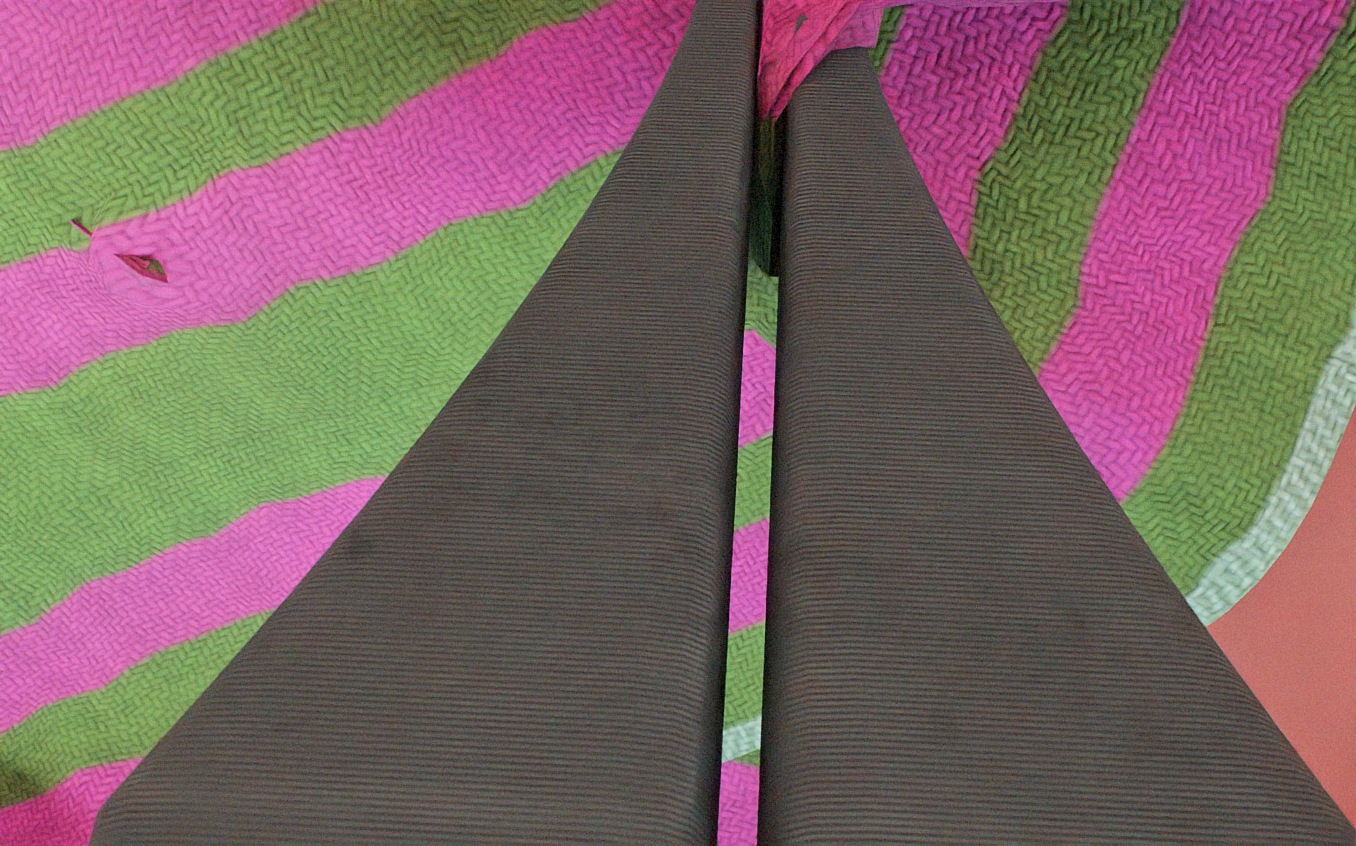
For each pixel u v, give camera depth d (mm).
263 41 163
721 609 106
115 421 190
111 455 193
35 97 169
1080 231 164
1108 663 101
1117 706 99
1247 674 207
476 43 161
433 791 95
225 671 101
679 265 122
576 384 115
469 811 95
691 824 95
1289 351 166
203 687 214
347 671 100
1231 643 206
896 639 102
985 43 161
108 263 173
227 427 191
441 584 104
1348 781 210
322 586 104
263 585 207
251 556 204
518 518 108
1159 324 164
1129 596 104
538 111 164
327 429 190
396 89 163
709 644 103
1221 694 100
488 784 96
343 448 192
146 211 172
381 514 108
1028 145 163
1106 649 102
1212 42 162
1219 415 165
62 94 169
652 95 164
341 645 102
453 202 169
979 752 97
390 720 98
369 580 105
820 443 112
